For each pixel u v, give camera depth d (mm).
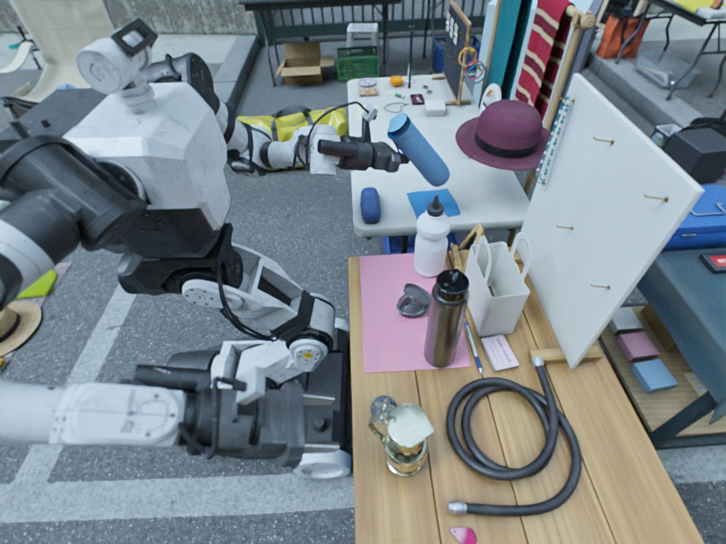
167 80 826
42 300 2009
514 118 1078
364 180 1419
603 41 3644
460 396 833
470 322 984
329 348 1166
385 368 900
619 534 675
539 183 965
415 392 862
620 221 672
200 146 725
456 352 923
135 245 791
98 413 440
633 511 698
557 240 893
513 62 1570
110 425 440
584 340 808
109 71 589
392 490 732
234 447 517
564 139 836
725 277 1032
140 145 617
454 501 698
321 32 4521
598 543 668
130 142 617
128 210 569
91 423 433
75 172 539
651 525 683
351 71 3724
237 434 513
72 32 2629
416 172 1444
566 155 832
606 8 3843
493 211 1278
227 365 1371
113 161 622
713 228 1043
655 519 689
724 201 1103
